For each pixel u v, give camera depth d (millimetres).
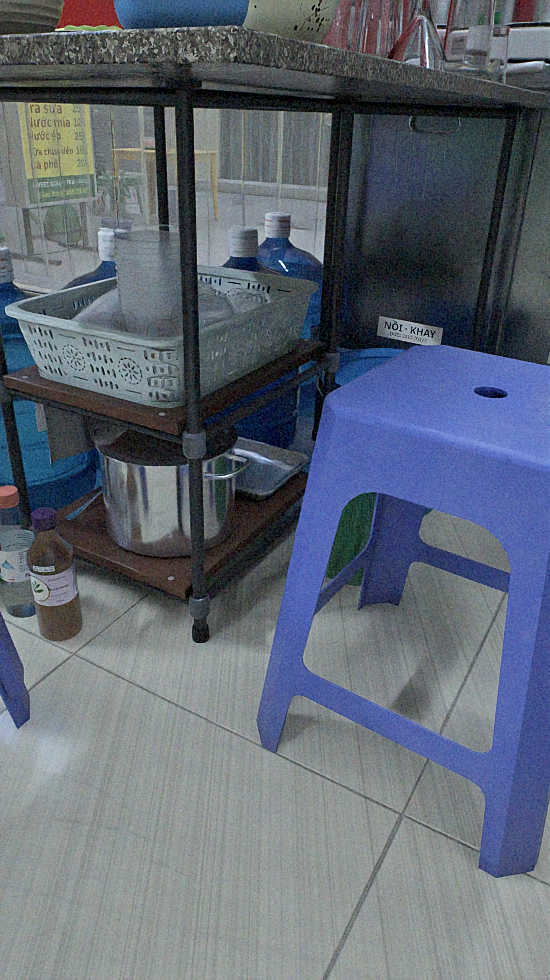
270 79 579
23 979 617
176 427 865
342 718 902
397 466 636
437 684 961
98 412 926
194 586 977
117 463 995
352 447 657
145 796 790
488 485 592
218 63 413
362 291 1550
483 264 1311
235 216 5257
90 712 898
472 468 596
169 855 728
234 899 688
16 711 861
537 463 565
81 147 3513
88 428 1192
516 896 698
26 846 731
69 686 937
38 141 3278
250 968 632
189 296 779
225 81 639
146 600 1107
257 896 692
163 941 651
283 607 797
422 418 635
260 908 681
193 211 739
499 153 1300
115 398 929
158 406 904
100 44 442
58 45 457
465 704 928
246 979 624
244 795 795
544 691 635
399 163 1398
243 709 910
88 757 835
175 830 753
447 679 970
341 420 655
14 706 857
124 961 634
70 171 3494
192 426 856
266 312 989
